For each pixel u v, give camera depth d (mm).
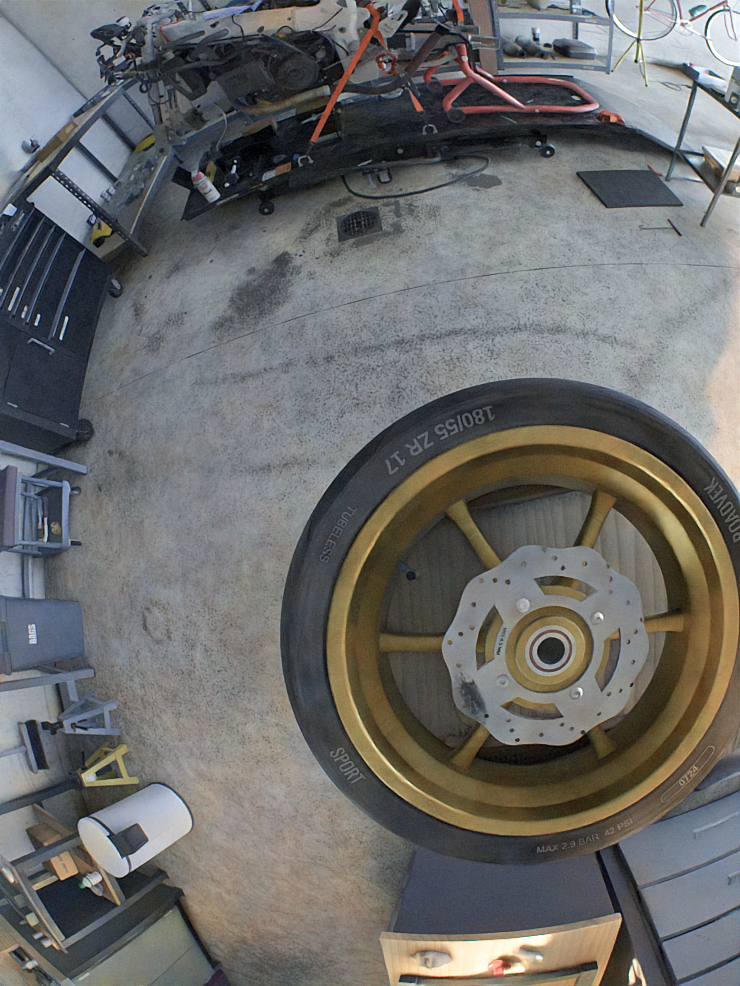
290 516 1219
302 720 382
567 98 1035
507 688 349
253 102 1950
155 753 1208
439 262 1253
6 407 1030
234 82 806
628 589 336
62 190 1464
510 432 389
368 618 434
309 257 1400
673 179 1075
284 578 1190
